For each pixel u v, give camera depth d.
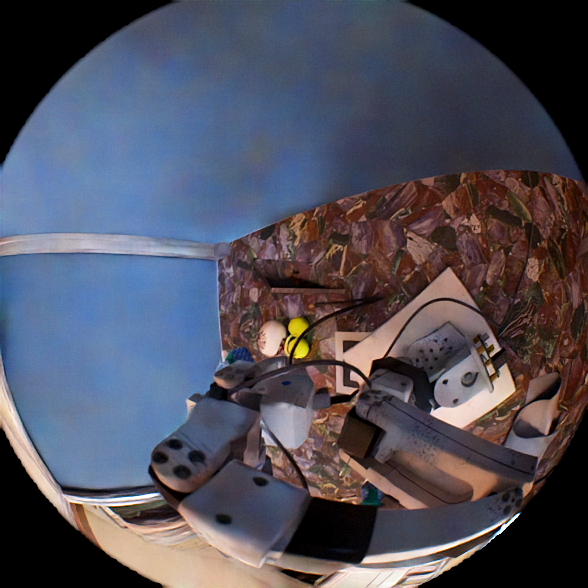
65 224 0.180
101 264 0.291
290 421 0.105
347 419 0.110
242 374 0.138
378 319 0.250
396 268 0.233
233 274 0.451
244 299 0.425
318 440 0.306
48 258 0.189
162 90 0.068
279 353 0.328
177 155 0.149
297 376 0.140
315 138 0.151
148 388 0.345
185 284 0.435
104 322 0.292
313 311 0.315
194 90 0.079
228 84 0.082
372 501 0.191
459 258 0.180
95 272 0.281
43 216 0.122
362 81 0.080
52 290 0.201
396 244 0.232
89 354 0.258
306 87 0.091
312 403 0.130
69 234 0.212
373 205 0.248
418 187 0.205
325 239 0.299
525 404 0.097
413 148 0.146
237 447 0.072
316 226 0.309
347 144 0.158
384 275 0.244
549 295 0.091
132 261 0.344
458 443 0.059
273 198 0.271
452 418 0.162
